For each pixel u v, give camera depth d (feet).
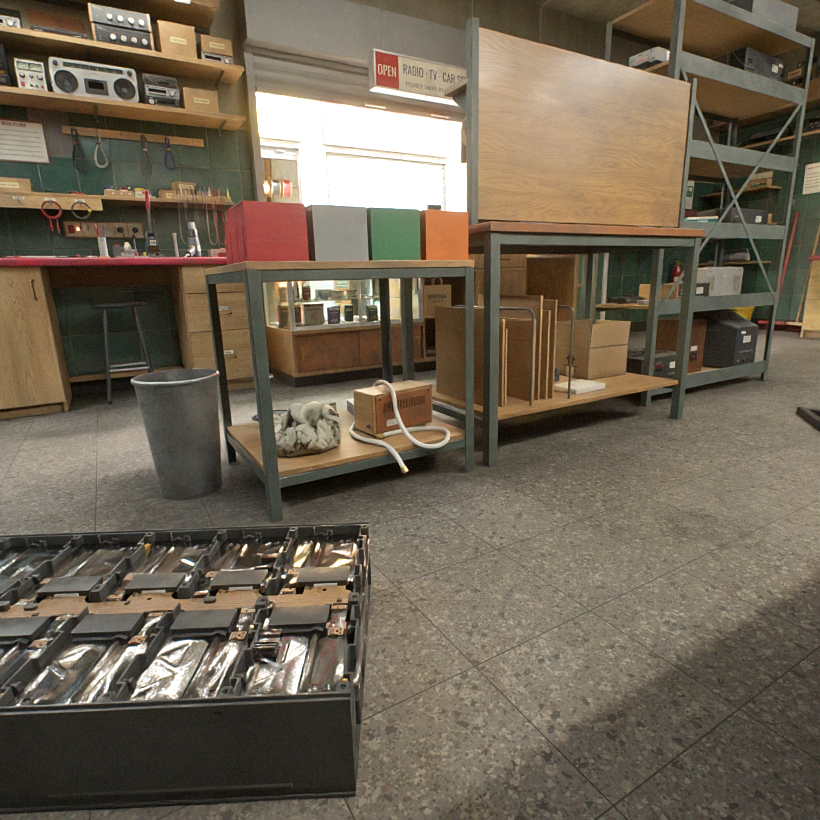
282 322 12.040
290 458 5.315
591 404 9.167
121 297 11.348
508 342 7.067
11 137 9.891
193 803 2.287
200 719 2.188
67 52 9.807
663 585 3.798
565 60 6.051
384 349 7.530
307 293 12.223
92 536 3.717
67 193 10.511
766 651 3.111
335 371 11.589
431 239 5.292
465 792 2.310
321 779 2.285
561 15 15.696
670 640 3.228
